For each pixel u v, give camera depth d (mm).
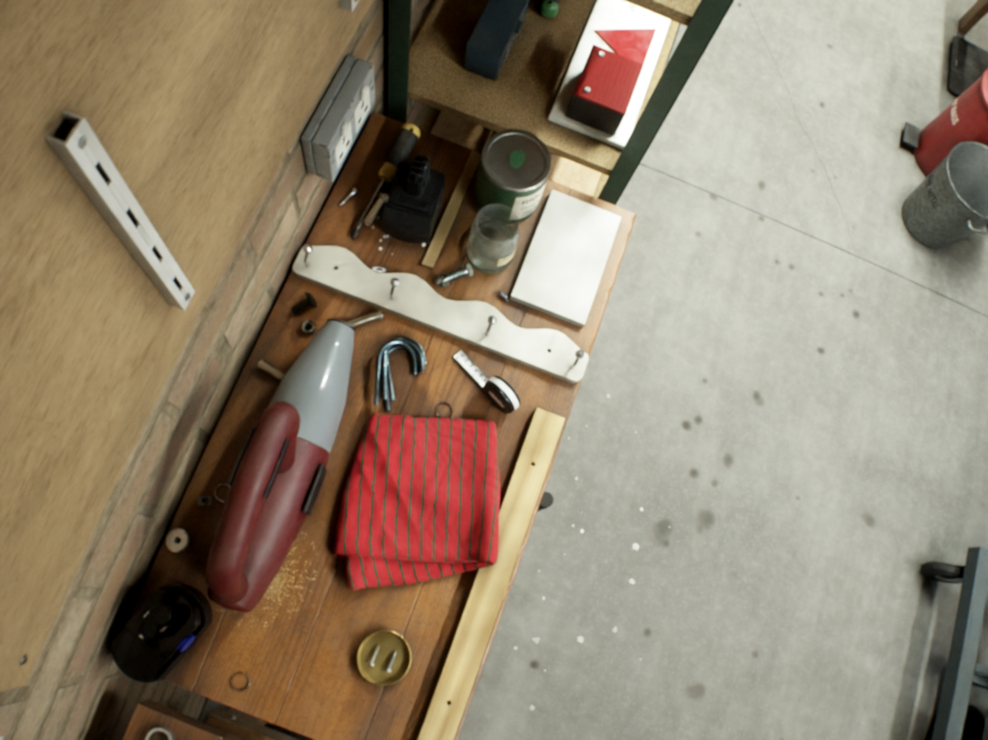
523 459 1041
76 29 406
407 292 1087
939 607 1983
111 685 959
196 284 735
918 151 2387
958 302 2273
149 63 498
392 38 1071
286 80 753
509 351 1085
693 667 1844
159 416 814
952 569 1890
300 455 918
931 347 2210
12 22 353
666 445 1995
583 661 1810
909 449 2103
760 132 2334
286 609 957
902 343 2197
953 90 2503
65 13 391
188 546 960
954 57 2554
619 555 1896
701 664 1849
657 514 1940
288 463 892
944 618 1977
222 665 926
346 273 1082
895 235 2305
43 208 446
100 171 493
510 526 1013
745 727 1820
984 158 2156
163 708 922
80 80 431
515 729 1743
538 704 1767
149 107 522
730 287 2158
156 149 556
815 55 2469
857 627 1934
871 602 1959
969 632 1763
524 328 1114
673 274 2141
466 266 1107
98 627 844
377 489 996
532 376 1095
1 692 648
